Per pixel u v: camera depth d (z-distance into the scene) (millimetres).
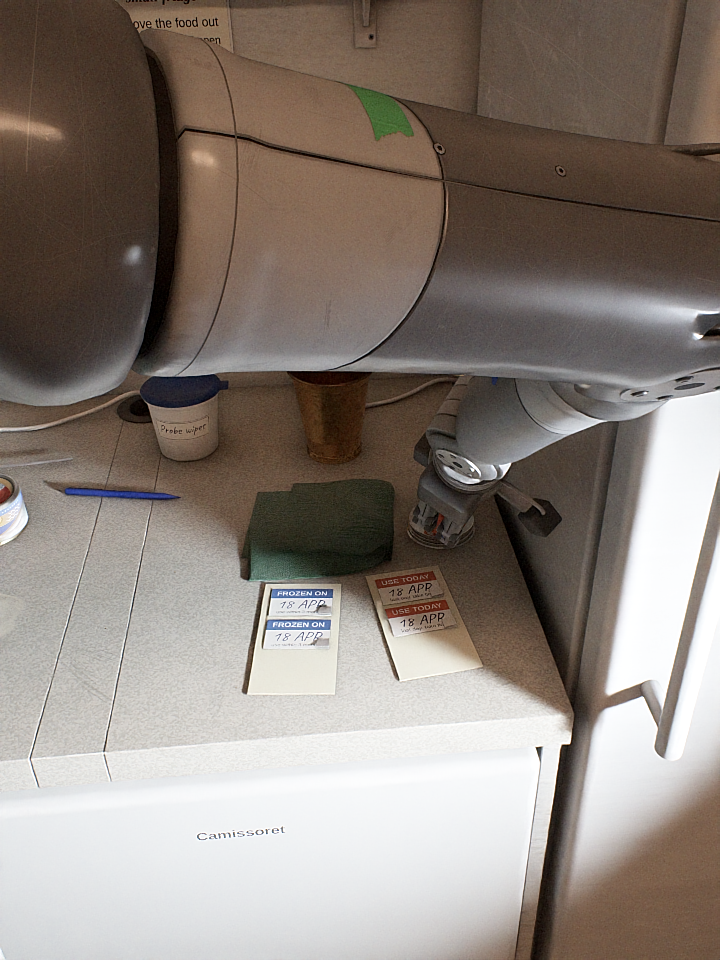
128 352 220
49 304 195
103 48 194
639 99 584
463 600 896
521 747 788
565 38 727
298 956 937
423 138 250
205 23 1034
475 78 1094
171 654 841
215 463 1120
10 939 876
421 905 905
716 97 497
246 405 1245
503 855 870
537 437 546
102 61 193
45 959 900
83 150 188
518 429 546
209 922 890
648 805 846
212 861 837
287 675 813
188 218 210
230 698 794
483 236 257
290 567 942
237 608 893
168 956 916
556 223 270
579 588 785
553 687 797
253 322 234
